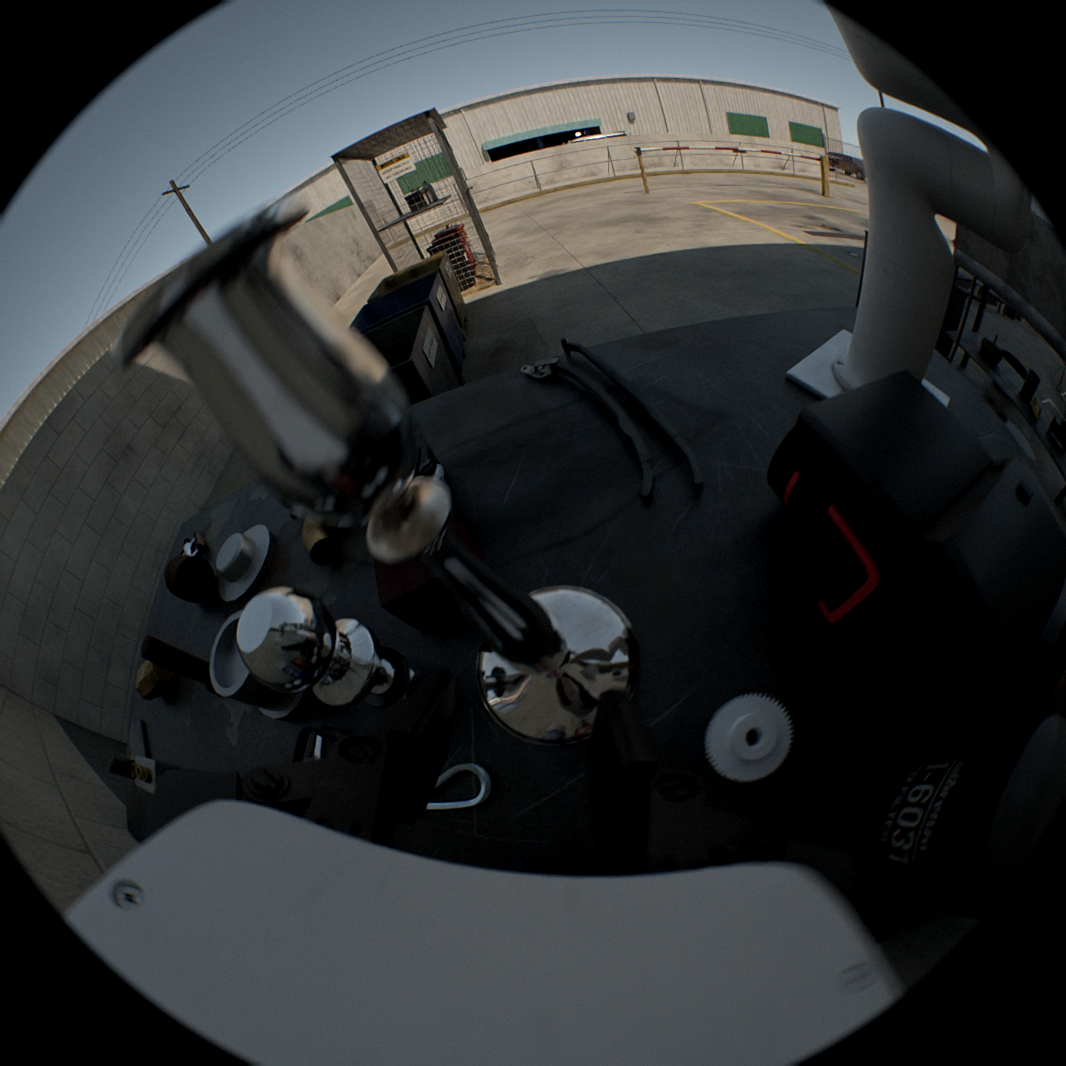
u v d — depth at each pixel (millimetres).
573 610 244
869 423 128
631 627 235
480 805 199
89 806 183
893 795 88
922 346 174
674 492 288
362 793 51
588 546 285
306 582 360
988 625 54
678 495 285
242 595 372
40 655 751
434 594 261
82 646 1141
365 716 257
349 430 57
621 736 79
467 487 360
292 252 4261
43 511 976
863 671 140
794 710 173
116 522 1664
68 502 1216
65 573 1128
